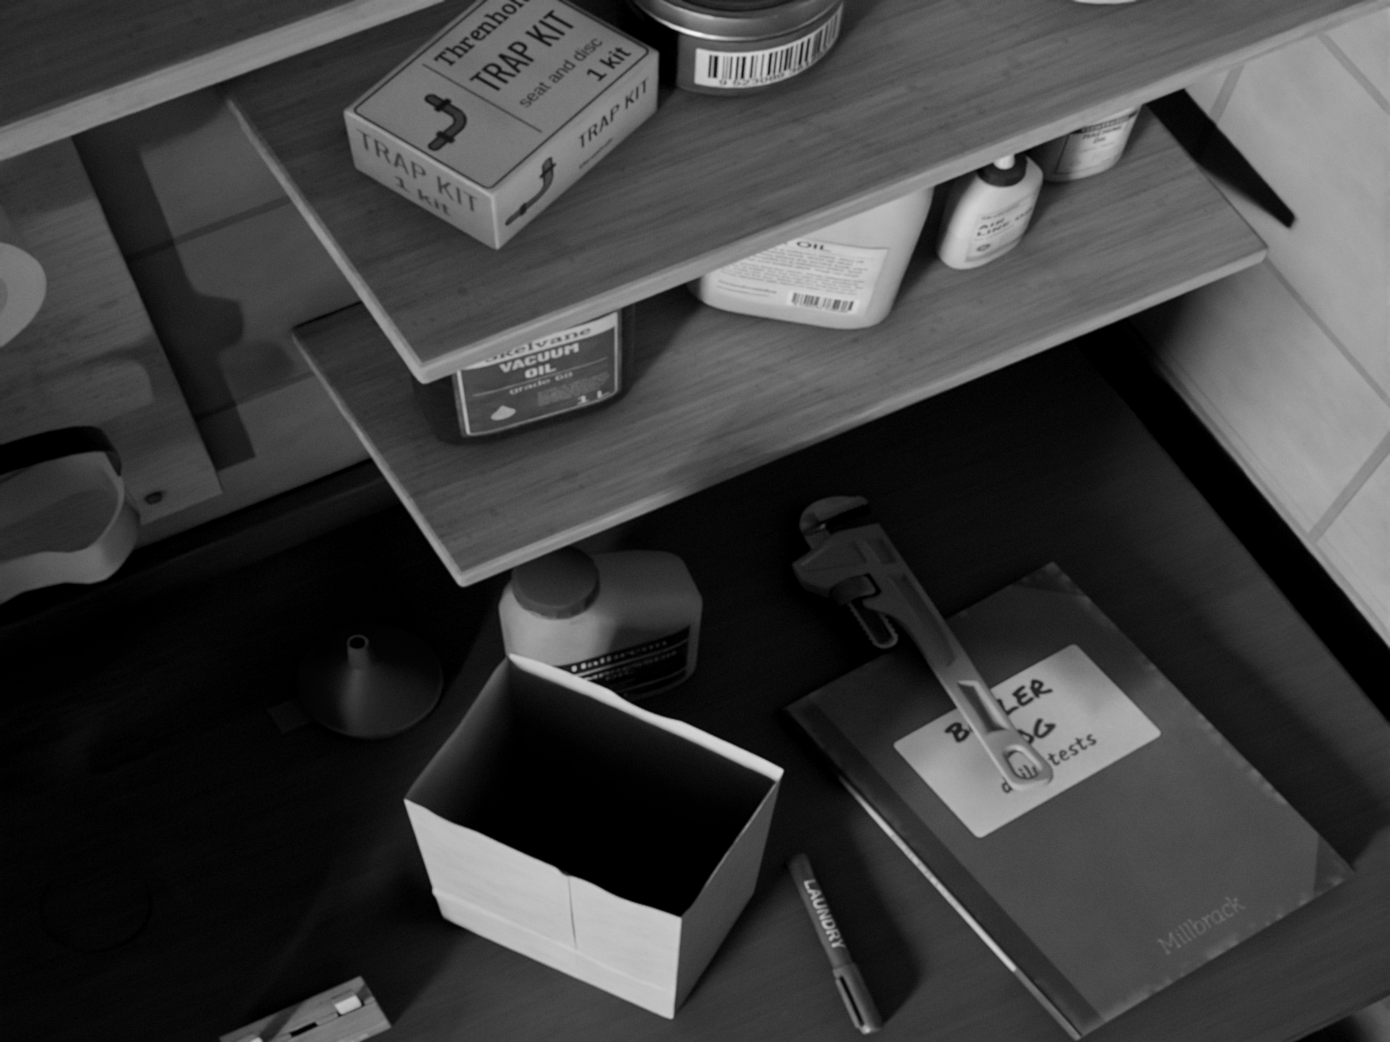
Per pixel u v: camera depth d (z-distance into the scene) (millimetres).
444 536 1391
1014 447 1749
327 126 1152
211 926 1599
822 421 1425
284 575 1699
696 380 1434
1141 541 1721
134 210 1249
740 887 1484
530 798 1637
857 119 1159
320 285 1413
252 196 1288
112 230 1258
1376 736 1666
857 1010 1572
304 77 1163
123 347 1334
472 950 1595
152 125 1186
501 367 1314
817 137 1155
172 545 1642
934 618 1656
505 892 1406
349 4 779
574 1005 1582
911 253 1354
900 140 1155
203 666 1671
